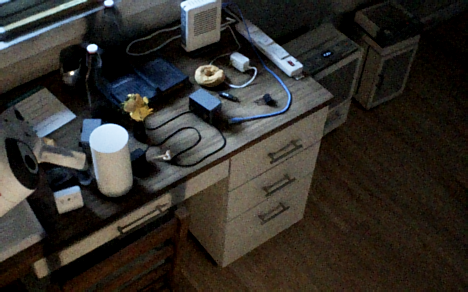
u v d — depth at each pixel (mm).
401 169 2790
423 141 2910
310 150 2141
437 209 2650
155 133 1852
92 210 1661
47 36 1896
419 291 2383
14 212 1604
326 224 2578
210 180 1860
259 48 2108
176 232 1593
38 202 1668
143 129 1808
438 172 2788
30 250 1568
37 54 1936
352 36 2877
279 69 2062
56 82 1977
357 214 2616
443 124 2991
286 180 2177
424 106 3067
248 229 2246
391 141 2899
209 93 1904
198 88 1985
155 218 1739
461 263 2474
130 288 1679
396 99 3089
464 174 2787
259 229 2305
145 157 1755
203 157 1796
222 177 1892
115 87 1923
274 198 2211
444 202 2676
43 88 1953
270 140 1925
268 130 1880
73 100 1927
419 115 3023
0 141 1146
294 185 2244
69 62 1940
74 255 1674
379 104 3058
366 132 2929
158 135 1847
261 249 2485
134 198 1694
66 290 1408
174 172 1759
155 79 1954
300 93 1992
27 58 1921
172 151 1809
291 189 2250
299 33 2750
